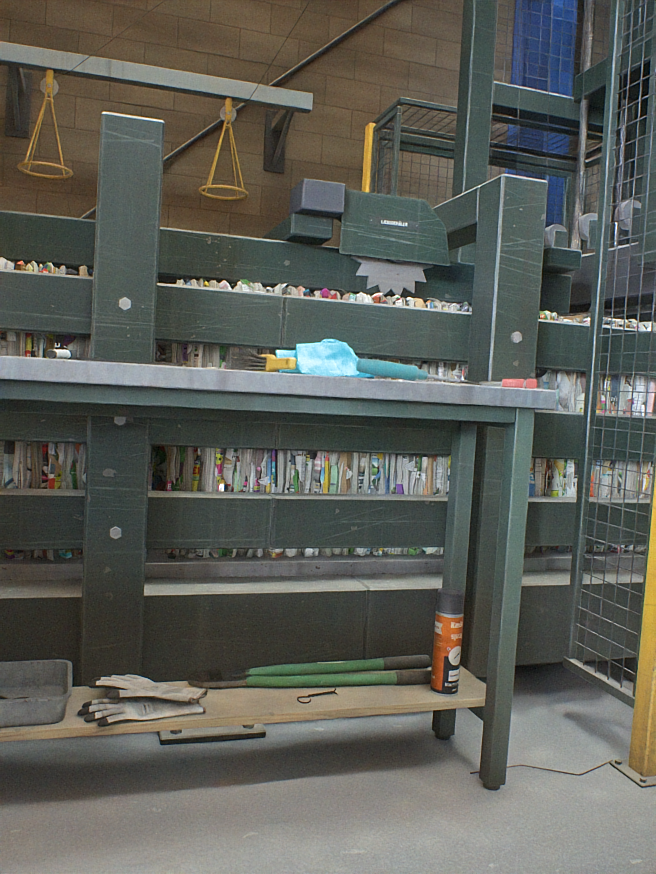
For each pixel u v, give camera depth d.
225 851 1.429
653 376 2.337
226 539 1.975
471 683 1.818
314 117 5.171
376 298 2.151
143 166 1.719
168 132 4.896
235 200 5.057
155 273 1.746
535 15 5.455
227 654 1.927
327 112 5.195
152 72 4.327
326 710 1.621
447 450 2.142
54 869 1.341
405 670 1.881
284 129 4.814
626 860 1.465
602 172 2.049
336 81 5.197
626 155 3.455
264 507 1.998
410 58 5.341
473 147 3.426
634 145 3.677
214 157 4.995
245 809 1.578
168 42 4.851
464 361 2.140
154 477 2.193
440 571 2.243
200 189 4.474
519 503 1.668
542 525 2.253
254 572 2.076
